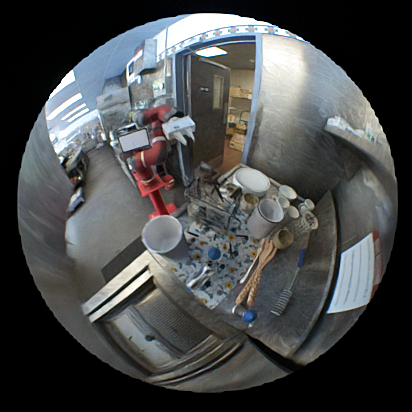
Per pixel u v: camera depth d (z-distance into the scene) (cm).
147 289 41.7
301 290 27.0
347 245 18.9
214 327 26.6
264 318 27.1
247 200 64.3
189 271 42.1
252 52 67.0
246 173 77.6
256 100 53.3
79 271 80.9
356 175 22.3
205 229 55.1
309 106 32.4
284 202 59.0
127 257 115.8
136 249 124.7
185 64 61.7
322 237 36.0
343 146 24.0
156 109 42.1
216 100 324.0
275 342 12.7
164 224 42.9
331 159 40.8
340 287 11.2
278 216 45.9
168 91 84.4
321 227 41.2
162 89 82.0
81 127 316.7
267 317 27.2
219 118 157.8
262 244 46.5
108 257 110.7
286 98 39.4
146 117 41.7
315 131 40.1
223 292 36.5
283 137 59.3
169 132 41.1
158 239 45.1
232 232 54.2
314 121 36.5
